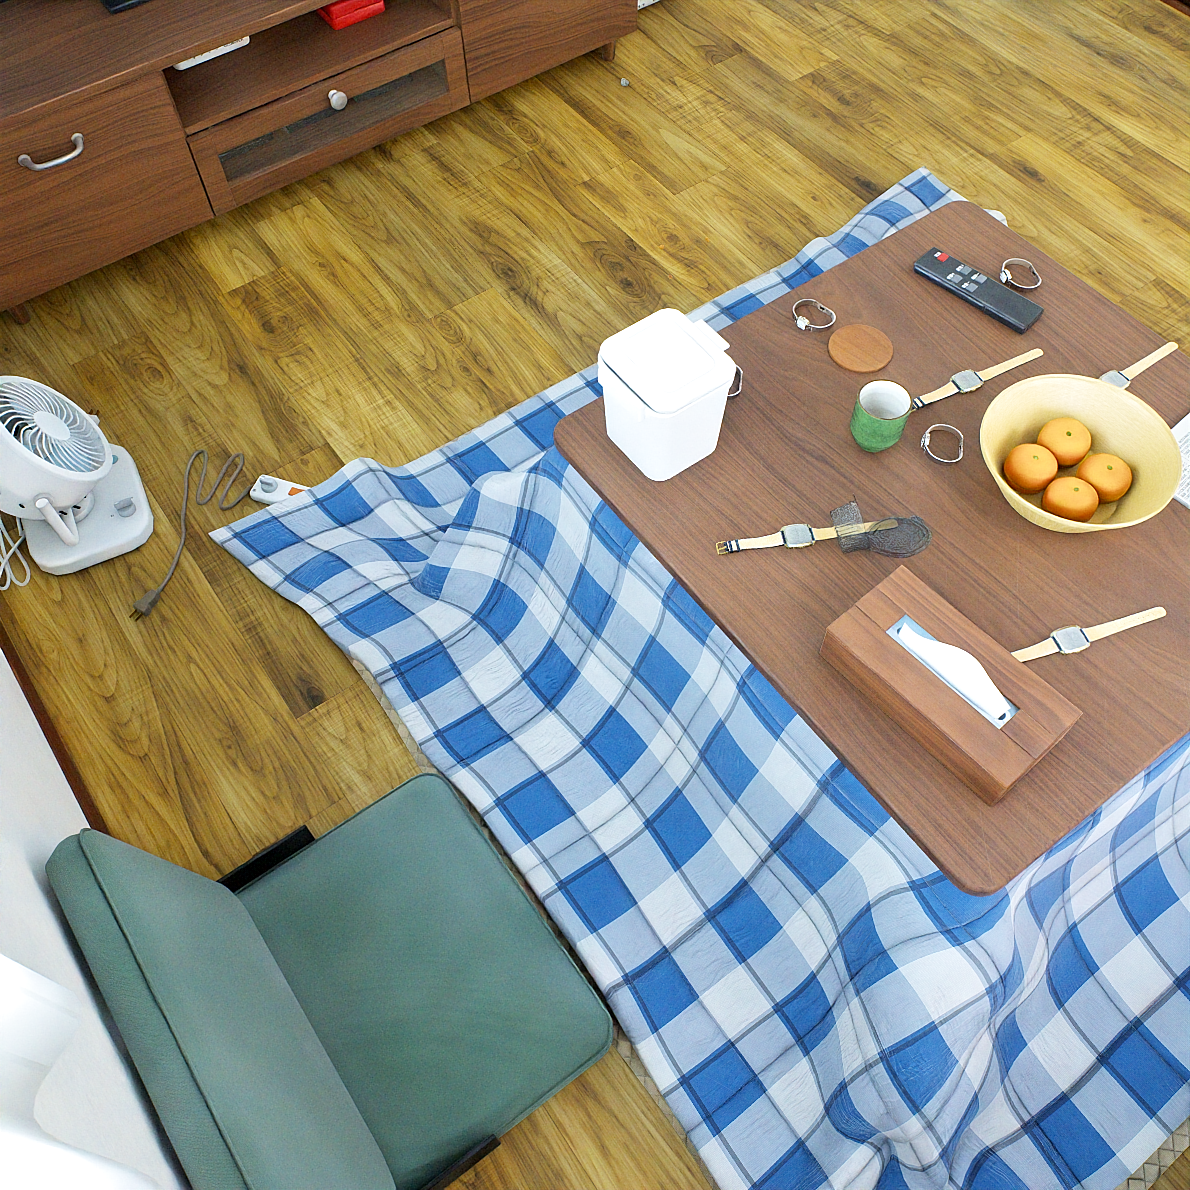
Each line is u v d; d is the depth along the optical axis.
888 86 2.506
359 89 2.178
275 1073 1.116
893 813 1.200
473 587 1.704
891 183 2.329
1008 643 1.302
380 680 1.671
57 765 1.581
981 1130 1.336
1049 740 1.170
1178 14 2.637
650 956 1.461
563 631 1.627
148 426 2.007
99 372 2.079
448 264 2.220
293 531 1.837
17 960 0.941
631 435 1.402
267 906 1.464
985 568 1.358
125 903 1.112
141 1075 1.030
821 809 1.310
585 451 1.463
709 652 1.385
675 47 2.599
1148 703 1.259
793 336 1.569
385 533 1.816
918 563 1.363
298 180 2.365
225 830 1.599
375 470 1.840
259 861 1.480
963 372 1.518
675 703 1.493
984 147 2.387
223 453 1.971
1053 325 1.574
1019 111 2.451
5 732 1.396
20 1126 0.657
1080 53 2.561
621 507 1.414
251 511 1.902
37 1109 0.796
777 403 1.503
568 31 2.384
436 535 1.798
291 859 1.509
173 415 2.020
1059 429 1.403
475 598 1.711
